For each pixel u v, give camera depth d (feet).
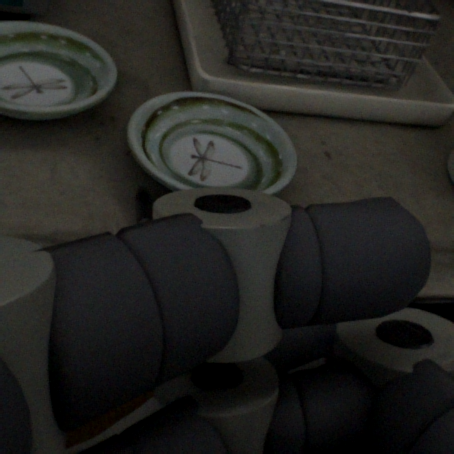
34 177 0.988
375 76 1.385
